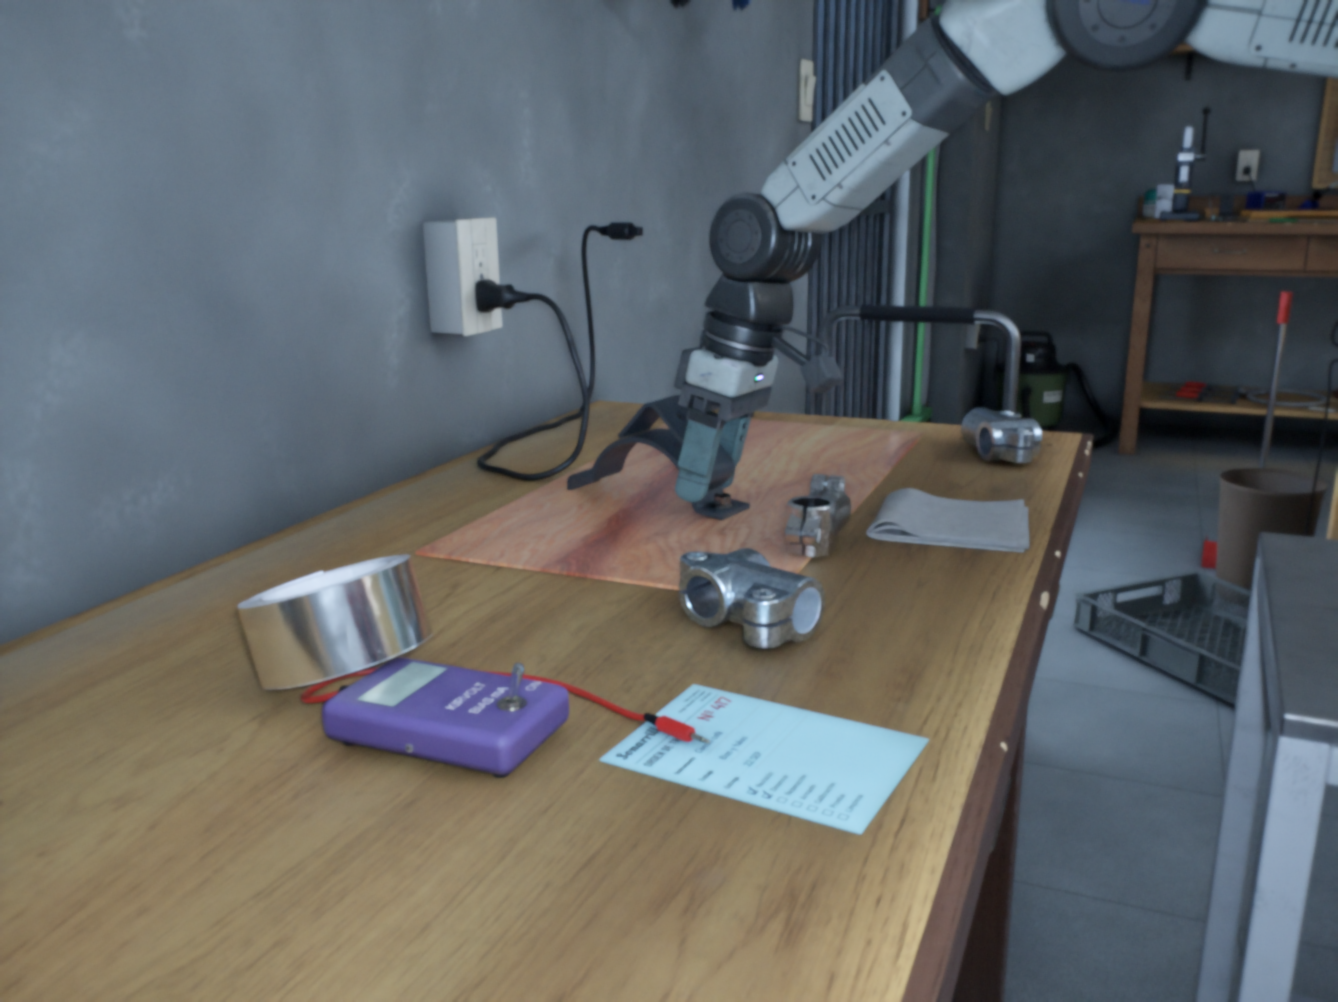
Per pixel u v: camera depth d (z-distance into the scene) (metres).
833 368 0.941
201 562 0.925
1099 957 1.642
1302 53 0.741
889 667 0.713
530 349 1.383
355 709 0.607
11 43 0.732
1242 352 4.844
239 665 0.728
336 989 0.437
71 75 0.774
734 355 0.963
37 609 0.790
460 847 0.528
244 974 0.446
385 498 1.102
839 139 0.870
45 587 0.794
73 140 0.780
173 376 0.880
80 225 0.791
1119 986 1.583
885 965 0.446
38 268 0.765
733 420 1.037
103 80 0.797
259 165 0.941
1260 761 1.095
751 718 0.647
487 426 1.309
